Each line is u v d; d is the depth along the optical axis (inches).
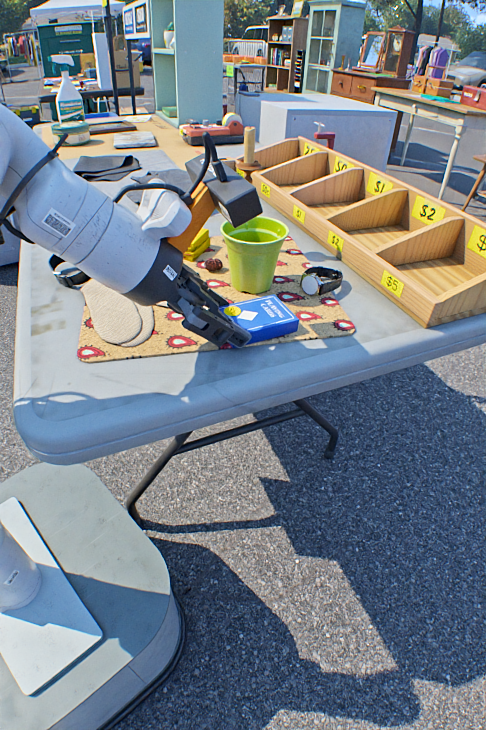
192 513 43.34
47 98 98.08
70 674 22.10
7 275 80.96
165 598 26.07
